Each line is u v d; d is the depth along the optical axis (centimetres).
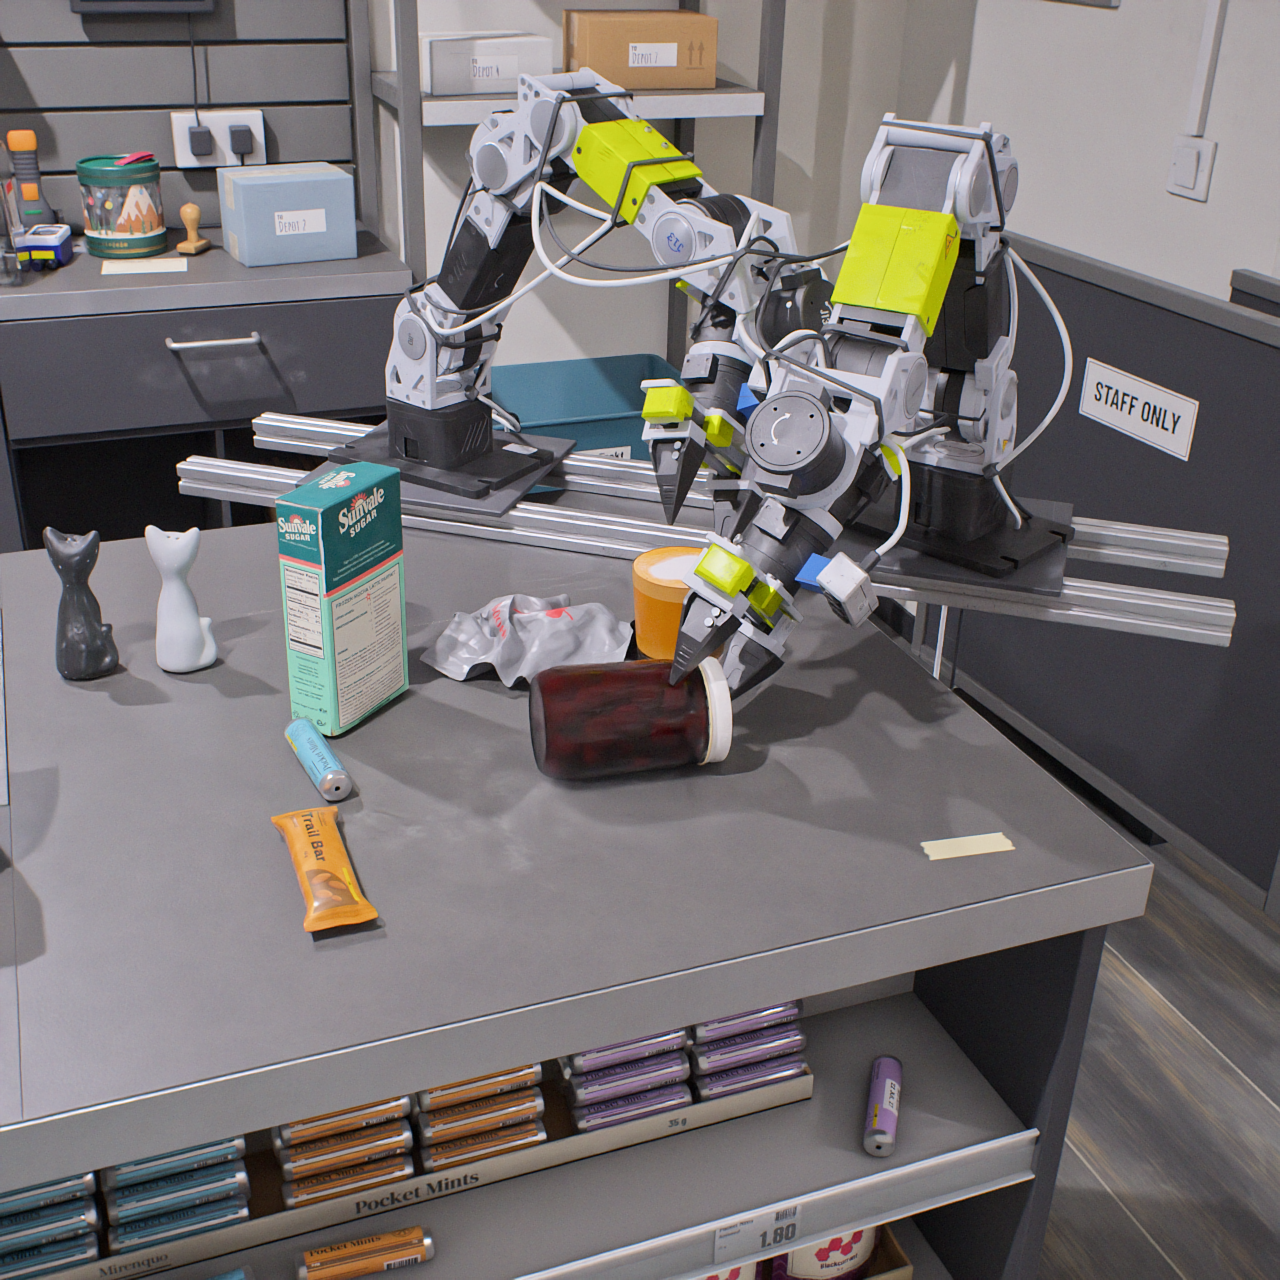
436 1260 97.6
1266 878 224.2
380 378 246.6
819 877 94.2
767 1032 110.8
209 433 252.7
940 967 117.7
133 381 232.8
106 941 87.0
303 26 256.7
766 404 98.5
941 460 130.1
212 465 147.9
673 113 247.6
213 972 84.8
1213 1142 199.9
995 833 98.9
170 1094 76.9
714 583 97.7
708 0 281.5
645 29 246.2
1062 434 248.2
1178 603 124.0
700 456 112.1
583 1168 104.8
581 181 287.6
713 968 86.6
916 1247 125.6
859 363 104.2
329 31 258.5
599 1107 106.4
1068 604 126.7
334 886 89.2
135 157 243.0
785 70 292.6
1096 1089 208.1
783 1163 105.6
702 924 89.7
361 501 103.2
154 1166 96.4
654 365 302.9
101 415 233.3
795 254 117.5
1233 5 217.7
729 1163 105.5
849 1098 111.4
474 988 84.1
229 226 244.1
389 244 279.8
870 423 100.0
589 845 96.7
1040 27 258.6
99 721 109.1
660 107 246.4
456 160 277.6
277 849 95.5
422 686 114.9
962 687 284.2
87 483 276.8
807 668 118.9
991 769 106.1
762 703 113.8
